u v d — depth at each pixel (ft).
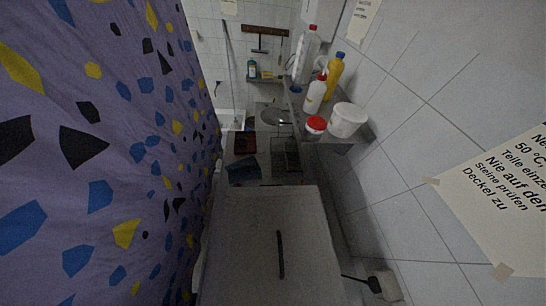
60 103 0.593
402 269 1.079
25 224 0.488
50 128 0.572
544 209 0.485
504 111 0.594
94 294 0.712
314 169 2.784
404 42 1.057
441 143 0.847
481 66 0.661
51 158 0.572
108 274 0.783
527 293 0.511
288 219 1.213
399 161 1.126
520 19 0.525
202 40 4.423
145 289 1.078
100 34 0.762
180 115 1.634
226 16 3.992
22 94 0.477
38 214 0.528
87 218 0.708
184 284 1.670
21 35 0.474
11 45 0.454
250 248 1.051
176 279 1.524
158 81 1.246
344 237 1.836
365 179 1.503
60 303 0.570
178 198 1.583
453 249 0.777
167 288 1.350
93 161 0.755
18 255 0.461
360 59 1.552
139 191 1.075
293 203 1.305
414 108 1.006
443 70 0.824
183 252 1.619
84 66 0.682
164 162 1.381
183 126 1.704
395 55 1.138
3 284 0.418
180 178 1.686
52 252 0.555
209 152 2.687
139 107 1.054
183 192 1.706
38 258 0.512
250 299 0.878
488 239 0.638
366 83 1.474
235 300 0.867
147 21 1.109
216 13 3.917
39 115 0.532
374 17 1.330
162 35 1.265
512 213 0.568
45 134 0.561
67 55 0.614
